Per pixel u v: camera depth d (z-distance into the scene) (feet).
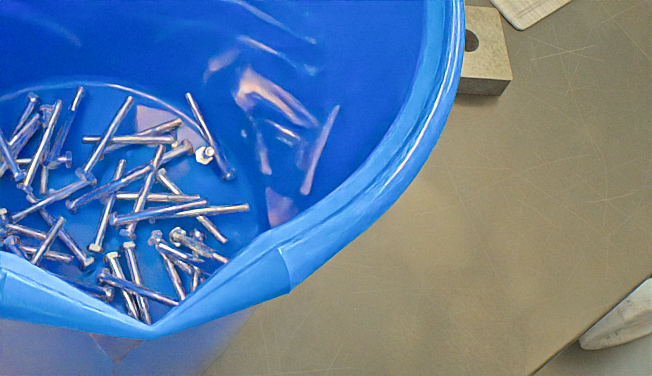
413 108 1.027
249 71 1.748
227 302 0.908
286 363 1.732
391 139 1.006
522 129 2.015
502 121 2.026
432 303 1.796
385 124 1.113
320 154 1.501
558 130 2.015
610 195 1.925
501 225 1.888
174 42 1.864
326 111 1.489
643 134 2.010
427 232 1.880
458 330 1.764
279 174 1.729
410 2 1.170
